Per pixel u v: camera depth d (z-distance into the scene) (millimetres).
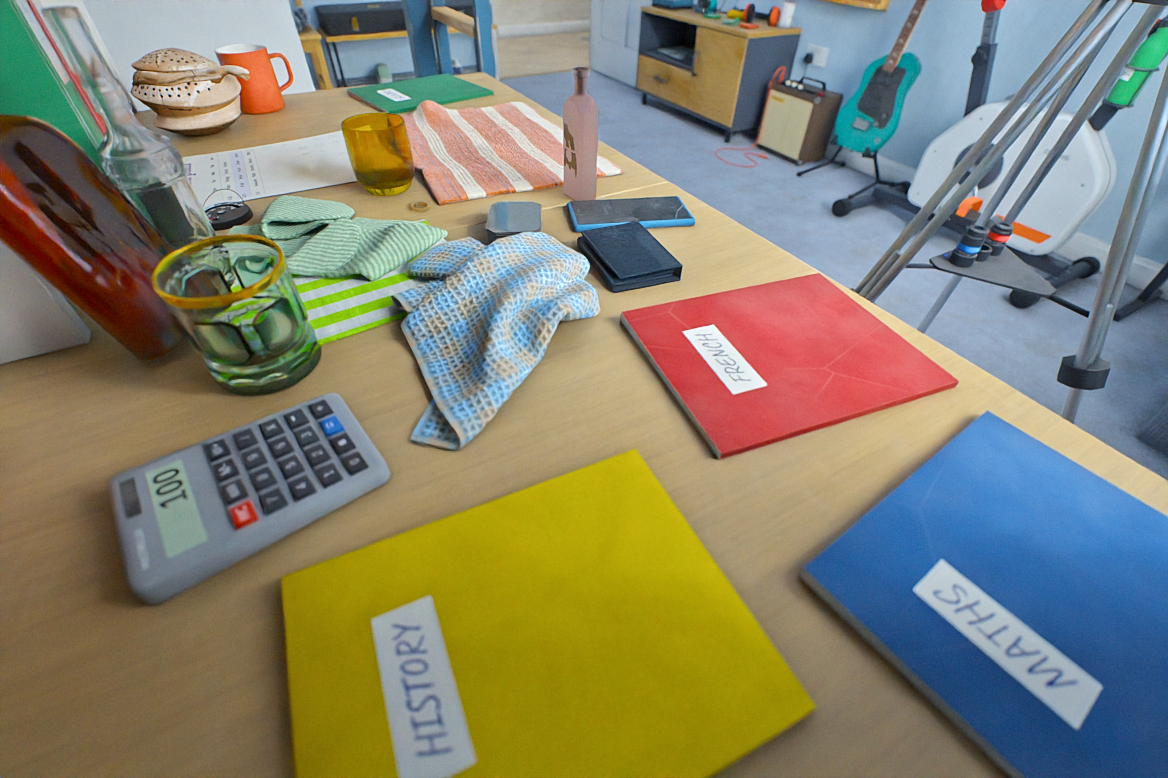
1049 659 269
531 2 5235
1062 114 1717
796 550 321
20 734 241
